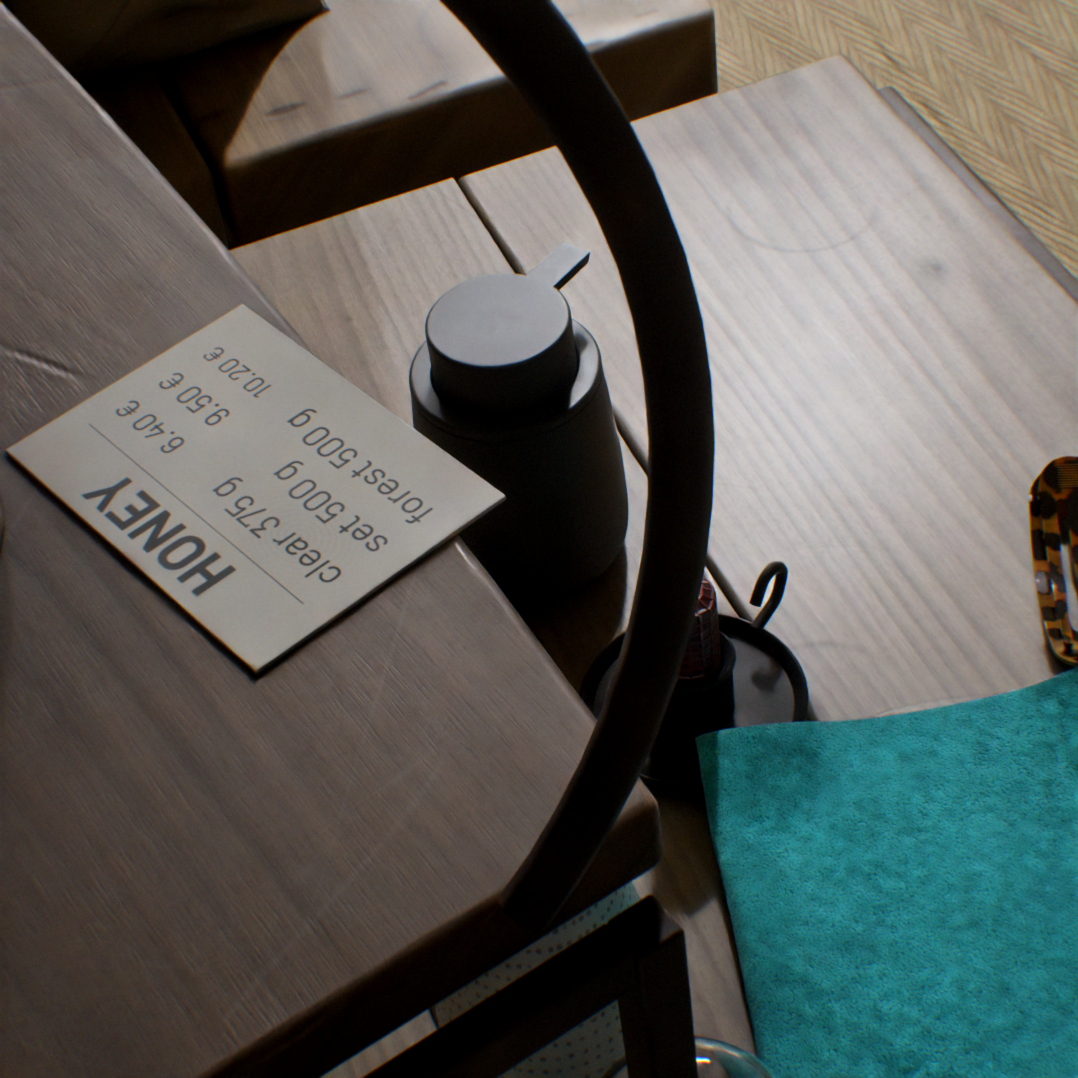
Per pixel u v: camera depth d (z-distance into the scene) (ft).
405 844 1.177
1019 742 2.558
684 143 3.489
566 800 1.094
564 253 2.696
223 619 1.300
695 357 0.917
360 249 3.389
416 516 1.344
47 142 1.672
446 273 3.326
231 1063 1.096
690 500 0.975
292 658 1.278
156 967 1.138
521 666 1.256
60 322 1.518
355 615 1.297
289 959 1.133
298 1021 1.109
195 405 1.437
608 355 3.155
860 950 2.386
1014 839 2.465
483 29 0.756
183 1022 1.113
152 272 1.547
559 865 1.097
